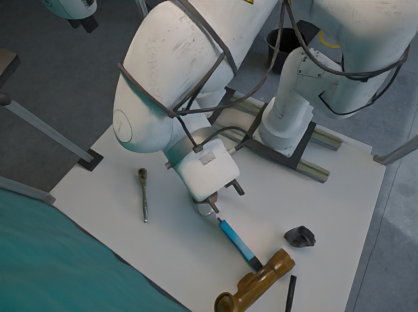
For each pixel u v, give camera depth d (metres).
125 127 0.230
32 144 1.755
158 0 1.947
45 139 1.769
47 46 2.288
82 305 0.290
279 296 0.502
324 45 2.060
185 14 0.176
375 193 0.592
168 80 0.191
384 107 1.719
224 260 0.541
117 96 0.228
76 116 1.855
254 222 0.577
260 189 0.615
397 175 1.475
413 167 1.493
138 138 0.231
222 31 0.199
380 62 0.228
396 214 1.366
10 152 1.733
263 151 0.626
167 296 1.244
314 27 2.128
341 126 1.666
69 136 1.769
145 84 0.198
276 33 1.820
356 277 1.232
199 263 0.541
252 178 0.630
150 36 0.181
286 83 0.437
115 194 0.633
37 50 2.268
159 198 0.620
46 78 2.078
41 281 0.276
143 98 0.205
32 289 0.252
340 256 0.530
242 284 0.495
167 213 0.600
